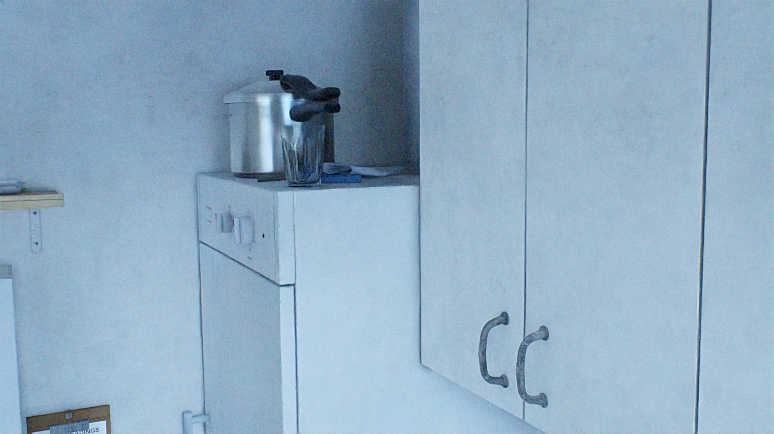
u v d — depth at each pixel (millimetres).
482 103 1196
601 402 991
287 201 1288
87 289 1732
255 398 1462
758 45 760
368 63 1983
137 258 1774
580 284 1015
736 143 789
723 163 805
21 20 1627
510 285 1156
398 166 2015
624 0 917
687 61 839
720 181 809
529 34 1083
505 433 1530
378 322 1384
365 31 1971
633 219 924
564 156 1030
